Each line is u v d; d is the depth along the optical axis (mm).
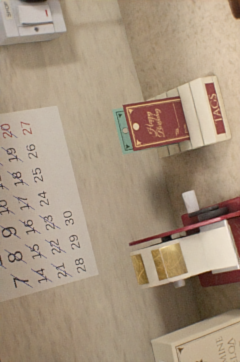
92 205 811
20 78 793
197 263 711
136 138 736
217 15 728
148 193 852
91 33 850
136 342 810
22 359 738
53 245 778
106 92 847
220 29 728
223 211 732
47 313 761
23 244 761
